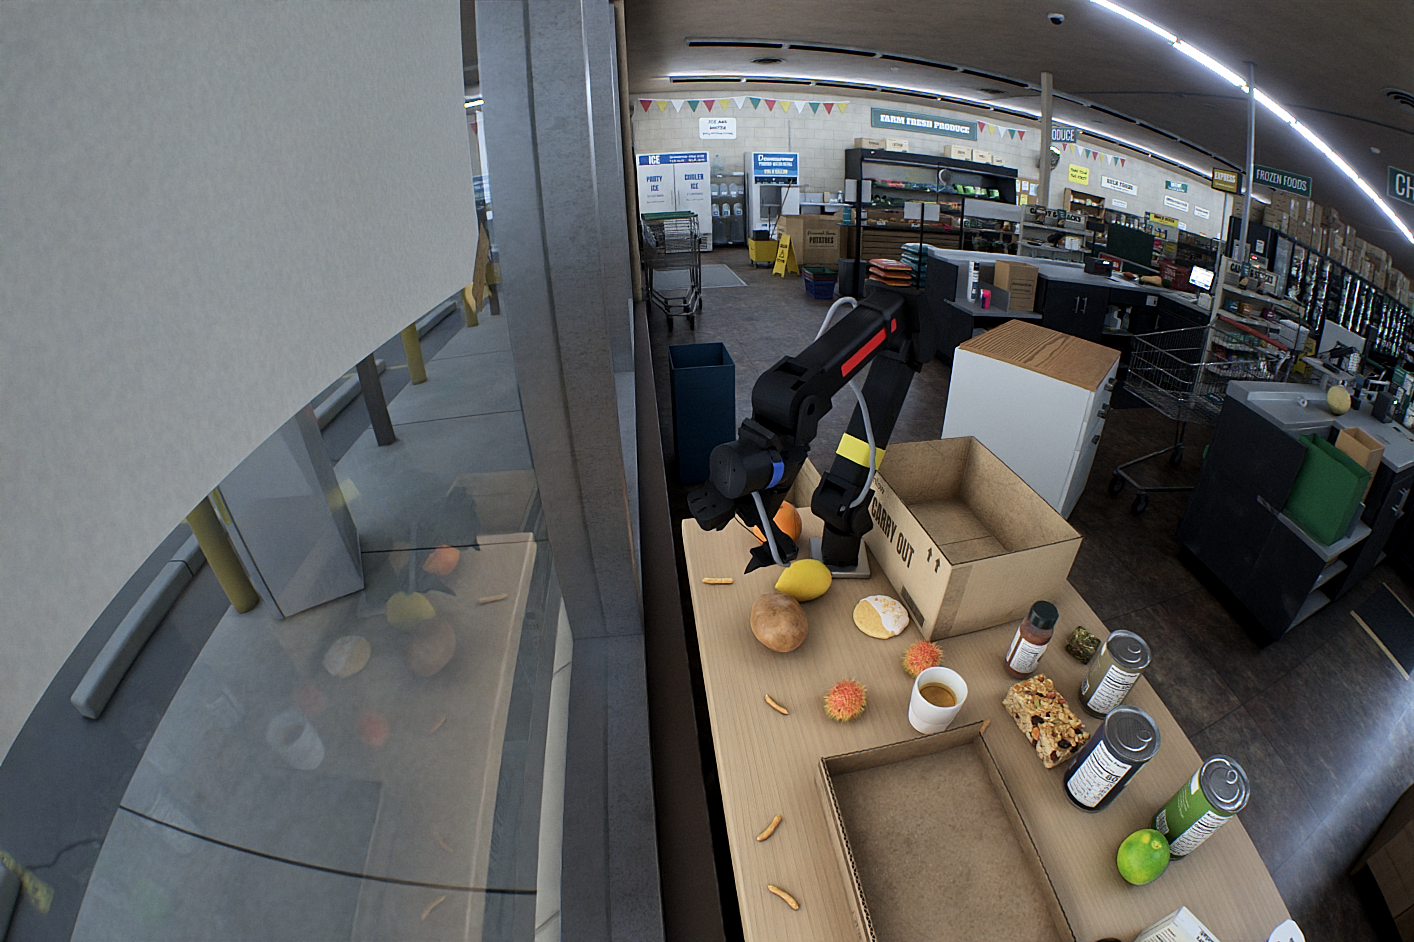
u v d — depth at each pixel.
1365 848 0.493
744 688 0.662
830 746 0.578
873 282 0.702
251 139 0.087
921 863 0.431
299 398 0.120
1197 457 2.732
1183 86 3.273
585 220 0.528
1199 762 0.438
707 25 4.590
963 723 0.579
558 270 0.552
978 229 5.830
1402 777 0.561
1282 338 3.772
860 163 9.089
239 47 0.072
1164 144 6.688
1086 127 7.621
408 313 0.192
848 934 0.385
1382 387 2.576
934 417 3.304
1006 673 0.634
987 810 0.468
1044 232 5.432
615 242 1.618
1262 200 8.141
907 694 0.629
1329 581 1.344
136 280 0.060
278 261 0.107
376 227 0.161
